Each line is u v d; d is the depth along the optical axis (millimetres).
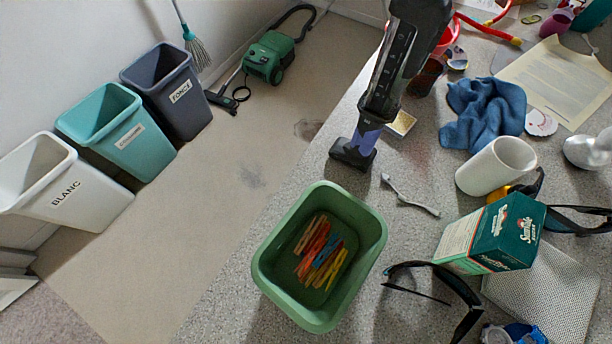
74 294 1222
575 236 460
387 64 310
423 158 550
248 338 396
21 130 1043
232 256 454
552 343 389
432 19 242
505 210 322
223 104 1745
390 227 478
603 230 427
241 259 452
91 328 1156
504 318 408
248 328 402
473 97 589
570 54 702
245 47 2007
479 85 608
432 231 475
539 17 789
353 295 345
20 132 1043
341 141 540
